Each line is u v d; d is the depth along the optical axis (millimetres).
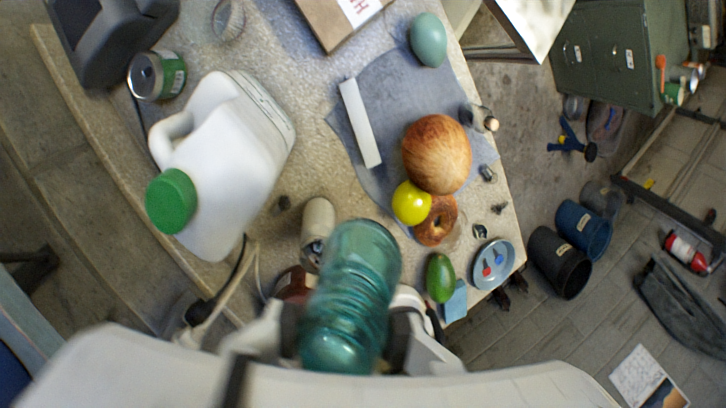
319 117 429
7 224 127
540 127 1542
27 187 160
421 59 396
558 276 1510
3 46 137
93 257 232
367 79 421
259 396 62
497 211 549
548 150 1613
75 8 173
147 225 342
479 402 72
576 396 73
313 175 463
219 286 434
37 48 190
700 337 805
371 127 452
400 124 461
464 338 1936
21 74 165
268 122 306
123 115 340
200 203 219
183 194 186
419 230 516
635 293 1285
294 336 107
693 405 700
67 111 241
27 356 74
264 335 97
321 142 445
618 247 1553
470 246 592
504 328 1793
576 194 1824
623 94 969
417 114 460
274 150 276
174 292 349
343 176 475
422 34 361
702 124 1450
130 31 239
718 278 896
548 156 1635
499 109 1444
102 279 238
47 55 201
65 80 230
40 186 178
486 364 1691
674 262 1179
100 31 198
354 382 75
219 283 438
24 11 169
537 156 1615
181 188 185
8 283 69
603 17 863
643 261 1355
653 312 1132
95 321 203
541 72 1406
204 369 63
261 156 247
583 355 1307
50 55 205
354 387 72
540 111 1500
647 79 794
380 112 446
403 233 542
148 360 57
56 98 223
